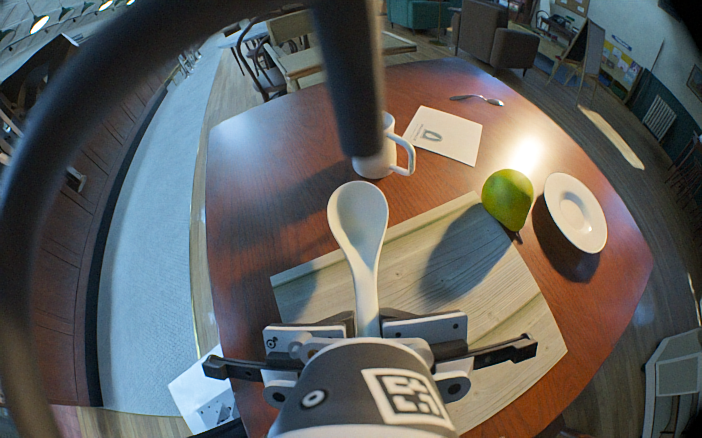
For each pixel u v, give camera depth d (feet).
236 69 9.126
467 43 5.561
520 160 0.941
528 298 0.638
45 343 1.740
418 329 0.317
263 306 0.819
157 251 4.245
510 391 0.501
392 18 8.448
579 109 4.505
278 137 1.291
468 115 1.156
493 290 0.688
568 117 4.331
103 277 4.258
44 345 1.689
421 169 1.002
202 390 1.438
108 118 5.503
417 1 6.471
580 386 0.398
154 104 9.148
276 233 0.964
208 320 3.323
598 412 1.157
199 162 5.455
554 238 0.719
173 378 2.855
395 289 0.765
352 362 0.199
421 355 0.247
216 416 1.292
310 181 1.071
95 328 3.464
